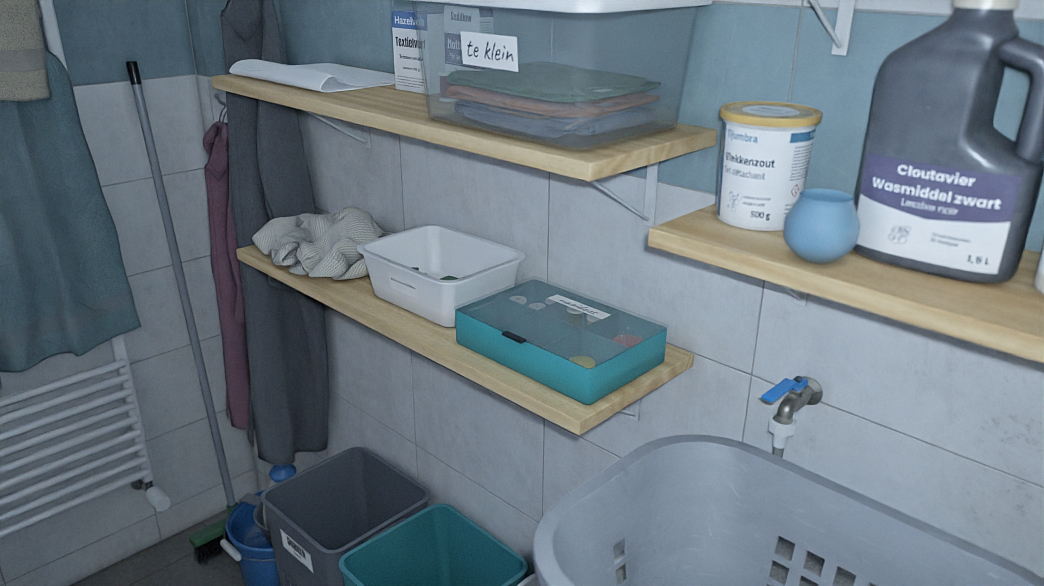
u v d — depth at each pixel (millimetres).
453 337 1253
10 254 1786
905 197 774
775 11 975
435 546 1812
